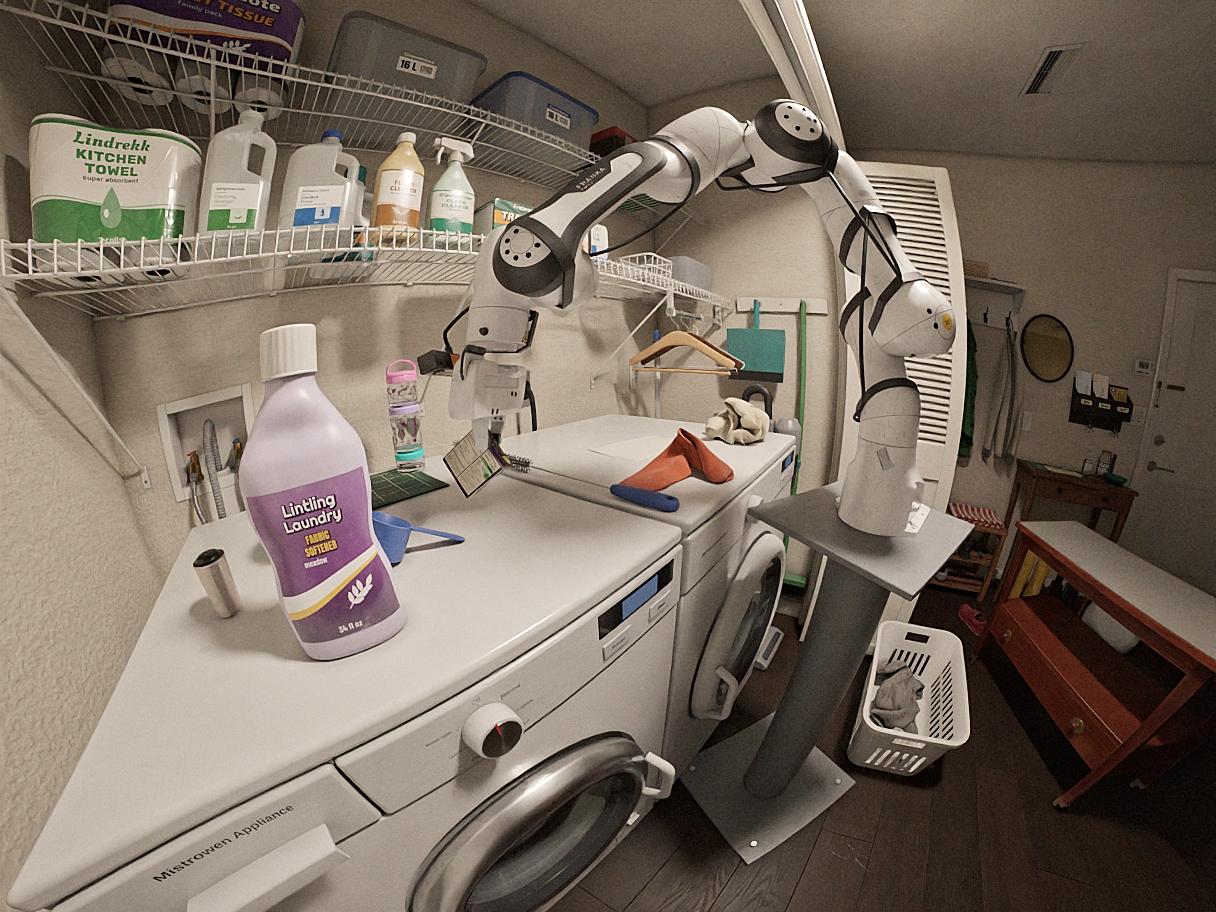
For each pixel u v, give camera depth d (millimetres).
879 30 495
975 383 1325
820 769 784
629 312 1586
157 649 136
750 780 770
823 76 484
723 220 1410
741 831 634
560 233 346
